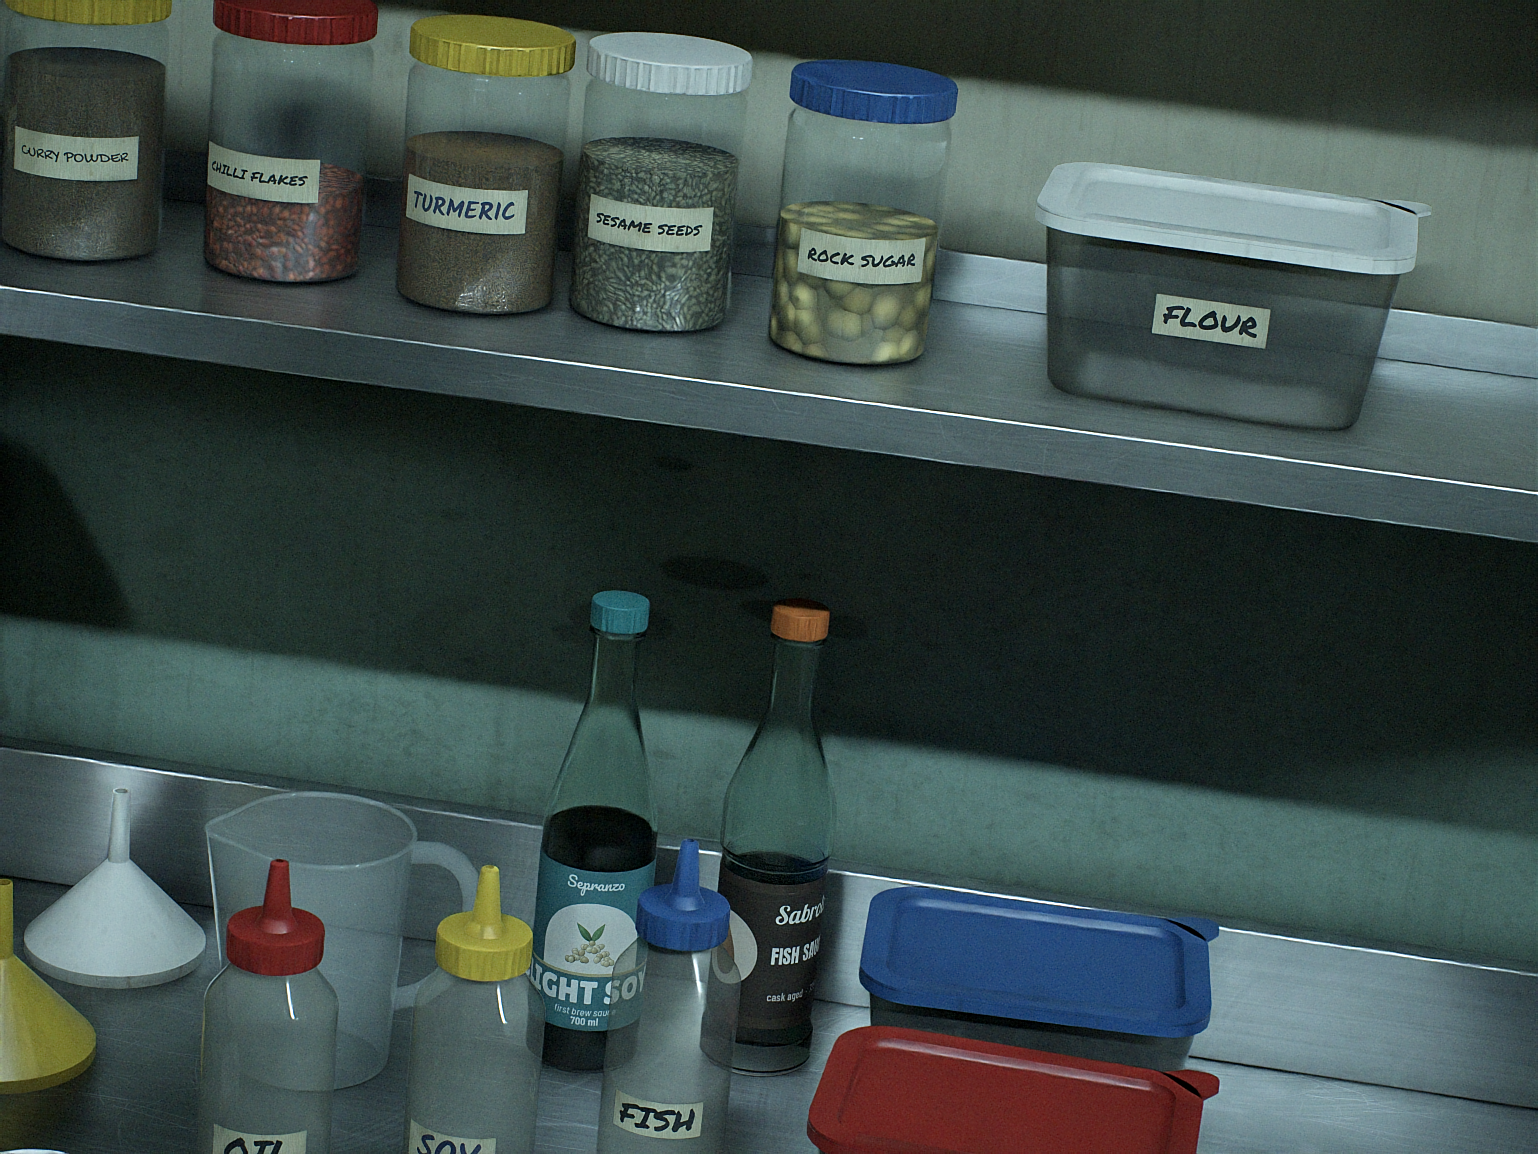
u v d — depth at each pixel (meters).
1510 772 2.143
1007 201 2.080
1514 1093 2.181
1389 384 2.016
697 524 2.168
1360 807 2.163
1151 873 2.196
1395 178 2.044
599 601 2.033
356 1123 2.020
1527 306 2.055
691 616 2.187
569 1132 2.035
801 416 1.886
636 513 2.171
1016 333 2.041
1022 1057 1.950
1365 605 2.124
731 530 2.166
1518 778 2.144
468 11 2.090
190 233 2.072
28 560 2.238
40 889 2.271
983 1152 1.854
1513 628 2.115
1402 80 2.026
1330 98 2.035
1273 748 2.160
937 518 2.145
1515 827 2.153
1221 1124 2.124
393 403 2.172
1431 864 2.168
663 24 2.076
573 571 2.189
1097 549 2.137
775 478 2.152
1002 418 1.873
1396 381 2.024
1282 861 2.181
